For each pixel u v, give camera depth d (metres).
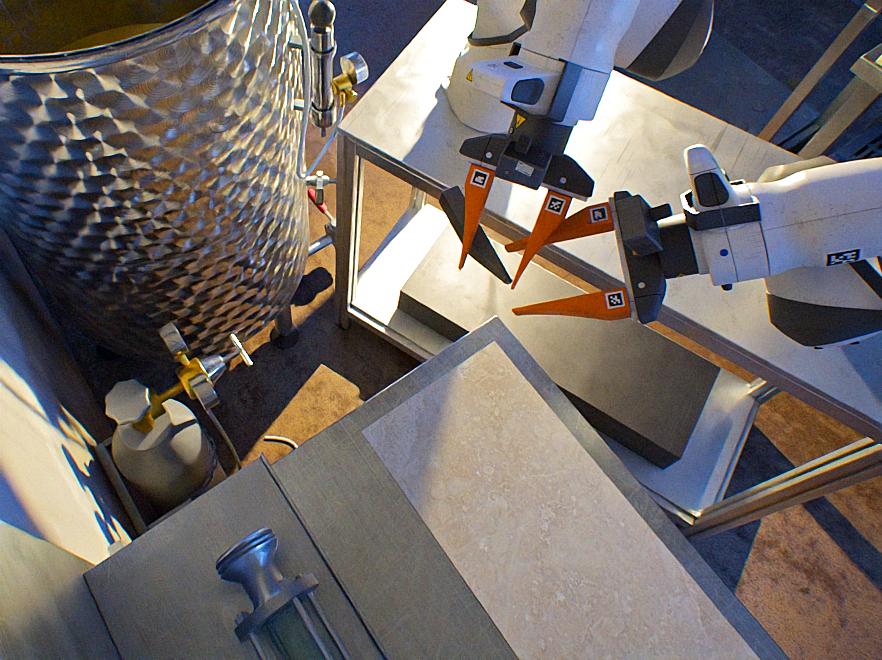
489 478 0.972
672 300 1.145
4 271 1.480
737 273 0.667
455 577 0.915
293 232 1.543
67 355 1.751
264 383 1.953
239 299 1.512
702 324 1.126
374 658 0.585
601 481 0.974
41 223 1.172
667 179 1.259
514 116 0.720
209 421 1.900
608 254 1.183
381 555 0.926
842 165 0.642
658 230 0.676
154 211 1.146
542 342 1.756
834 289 0.696
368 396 1.941
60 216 1.137
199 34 0.912
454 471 0.976
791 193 0.645
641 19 0.711
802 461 1.885
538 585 0.911
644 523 0.949
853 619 1.712
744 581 1.743
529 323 1.779
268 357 1.989
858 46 2.609
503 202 1.228
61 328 1.944
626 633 0.887
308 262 2.135
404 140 1.287
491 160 0.737
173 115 0.991
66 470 0.922
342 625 0.595
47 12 1.484
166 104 0.968
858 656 1.676
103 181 1.056
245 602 0.602
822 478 1.241
